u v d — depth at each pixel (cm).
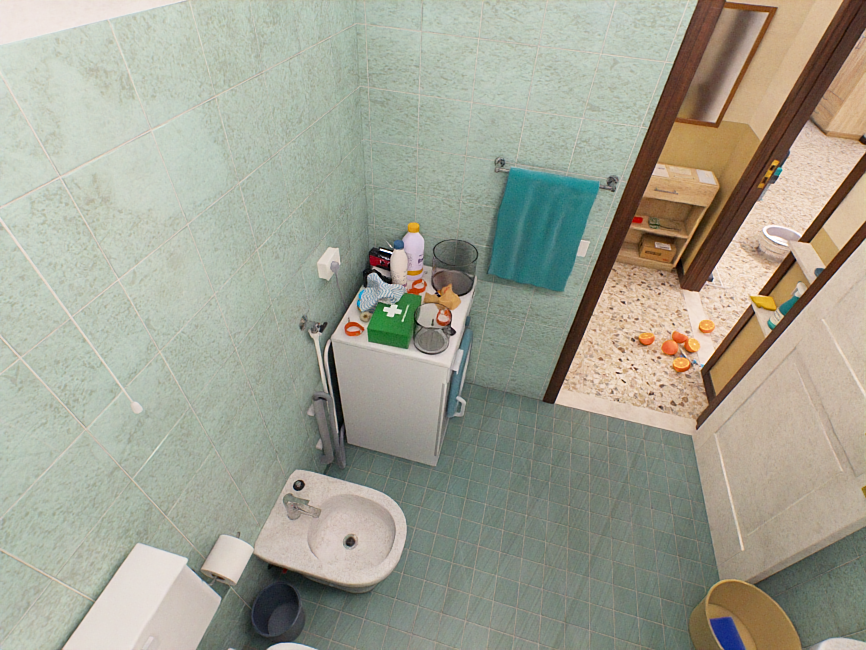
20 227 64.1
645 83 145.8
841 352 160.6
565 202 170.8
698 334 318.3
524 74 152.8
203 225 101.4
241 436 138.5
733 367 257.0
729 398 225.4
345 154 169.3
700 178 318.6
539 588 195.4
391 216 205.9
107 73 71.8
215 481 129.4
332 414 186.0
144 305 89.5
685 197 321.5
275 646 138.9
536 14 140.6
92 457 85.1
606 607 191.5
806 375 176.3
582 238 189.3
